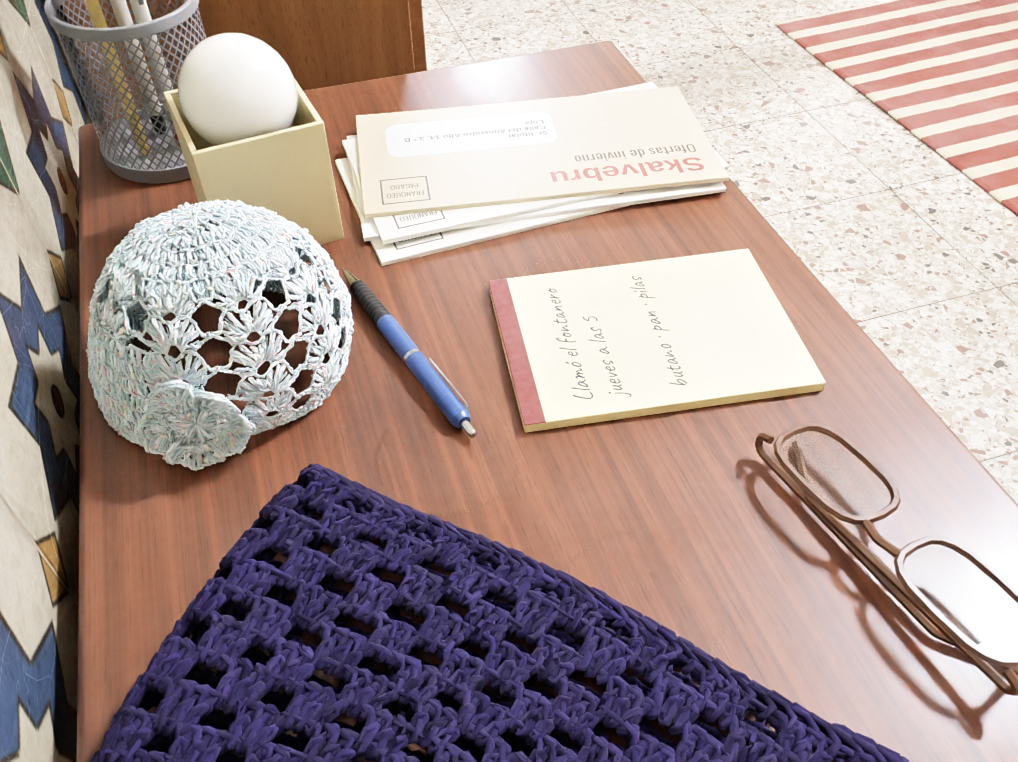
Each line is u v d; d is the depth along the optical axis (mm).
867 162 1948
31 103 551
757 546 375
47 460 410
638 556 372
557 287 480
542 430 419
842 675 336
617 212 536
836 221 1807
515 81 644
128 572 369
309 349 402
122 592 363
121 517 388
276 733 307
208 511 390
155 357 380
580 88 636
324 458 409
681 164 550
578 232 523
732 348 447
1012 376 1510
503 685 317
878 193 1870
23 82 544
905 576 342
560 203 530
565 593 342
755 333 454
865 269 1703
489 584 345
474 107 598
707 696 313
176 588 364
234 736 304
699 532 380
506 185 537
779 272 496
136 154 577
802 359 441
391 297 485
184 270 382
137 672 340
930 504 389
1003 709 328
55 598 376
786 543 376
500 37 2364
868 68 2211
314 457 409
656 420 423
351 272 500
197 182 481
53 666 356
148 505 392
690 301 472
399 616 348
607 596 341
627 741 305
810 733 303
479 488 397
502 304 471
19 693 318
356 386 440
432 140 571
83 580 367
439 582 345
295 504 370
